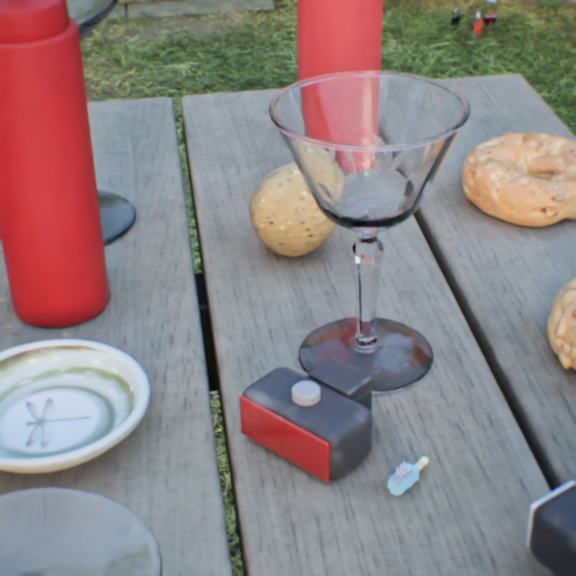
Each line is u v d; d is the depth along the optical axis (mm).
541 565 456
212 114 870
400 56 3085
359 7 668
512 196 690
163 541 472
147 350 594
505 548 464
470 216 716
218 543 471
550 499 431
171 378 572
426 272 657
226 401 557
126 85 2927
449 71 2929
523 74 2962
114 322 618
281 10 3427
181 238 699
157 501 494
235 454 521
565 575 422
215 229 709
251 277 657
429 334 601
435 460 513
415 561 459
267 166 786
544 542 426
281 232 648
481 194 706
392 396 555
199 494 497
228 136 833
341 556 463
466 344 592
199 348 596
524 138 743
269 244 658
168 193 753
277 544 470
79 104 564
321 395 510
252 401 512
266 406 508
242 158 799
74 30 550
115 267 670
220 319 619
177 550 468
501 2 3487
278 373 525
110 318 622
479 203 711
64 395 548
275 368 531
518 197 689
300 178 647
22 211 576
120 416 528
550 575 451
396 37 3238
